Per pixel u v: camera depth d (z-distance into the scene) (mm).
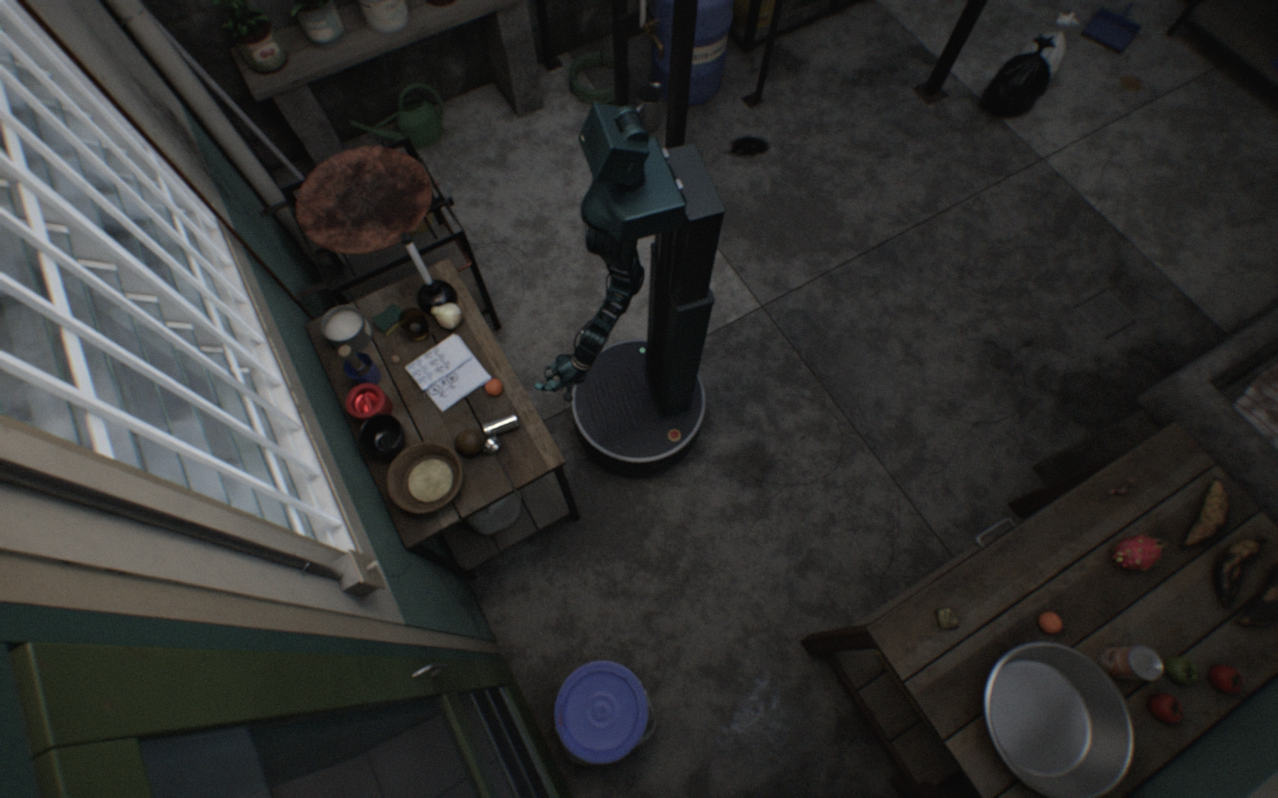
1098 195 3199
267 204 2507
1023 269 3034
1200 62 3544
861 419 2746
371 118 3271
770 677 2364
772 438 2712
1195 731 1567
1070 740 1556
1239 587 1695
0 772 428
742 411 2758
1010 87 3229
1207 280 3016
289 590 967
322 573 1103
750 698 2338
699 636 2417
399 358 1964
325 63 2635
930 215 3148
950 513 2596
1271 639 1647
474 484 1831
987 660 1625
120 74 1537
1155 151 3306
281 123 3051
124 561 647
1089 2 3720
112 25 1704
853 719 2314
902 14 3675
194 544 785
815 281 3004
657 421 2472
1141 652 1532
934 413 2758
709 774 2247
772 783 2237
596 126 1228
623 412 2485
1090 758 1525
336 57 2648
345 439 1785
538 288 2982
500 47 3047
